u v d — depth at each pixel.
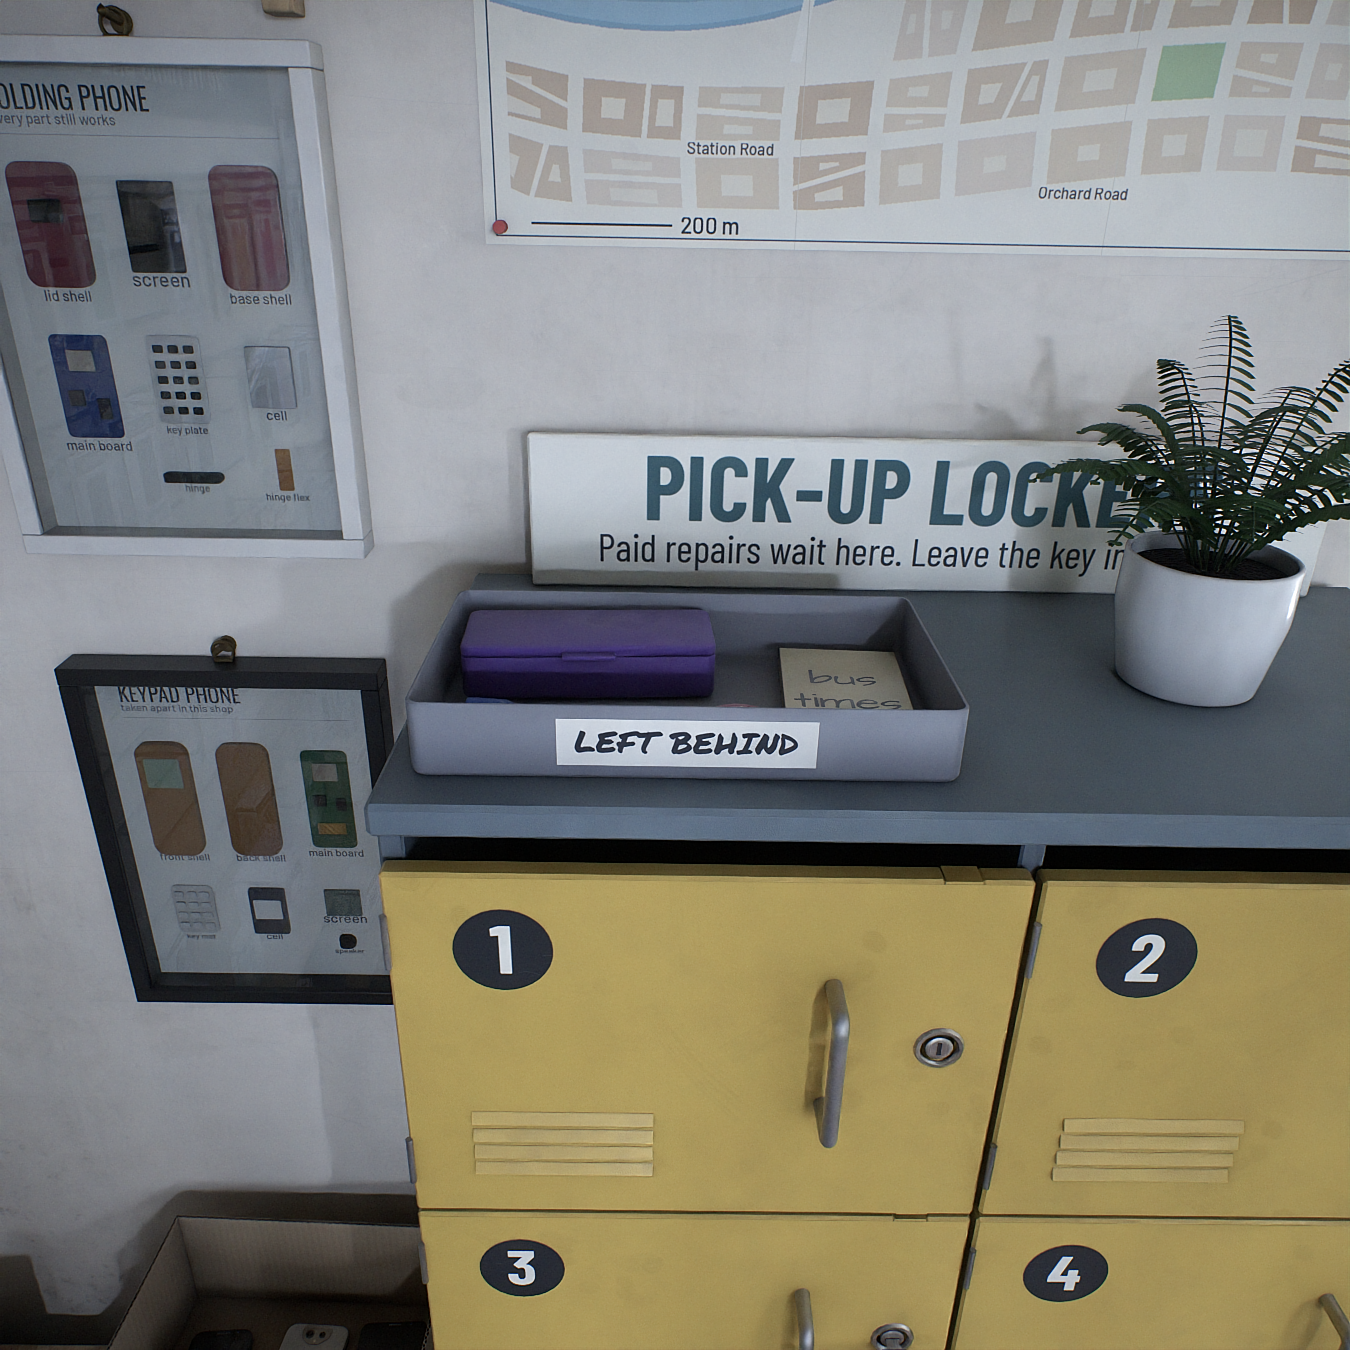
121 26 0.727
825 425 0.845
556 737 0.570
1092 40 0.733
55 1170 1.190
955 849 0.720
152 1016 1.097
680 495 0.822
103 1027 1.103
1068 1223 0.689
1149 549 0.719
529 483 0.819
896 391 0.834
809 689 0.652
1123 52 0.736
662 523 0.832
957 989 0.608
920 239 0.786
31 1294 1.278
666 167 0.766
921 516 0.830
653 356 0.822
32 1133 1.166
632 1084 0.638
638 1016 0.616
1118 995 0.610
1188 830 0.560
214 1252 1.165
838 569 0.848
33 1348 1.224
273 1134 1.168
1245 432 0.599
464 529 0.880
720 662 0.720
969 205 0.776
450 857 0.719
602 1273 0.709
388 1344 1.141
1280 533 0.621
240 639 0.921
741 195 0.773
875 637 0.729
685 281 0.799
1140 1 0.723
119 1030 1.105
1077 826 0.559
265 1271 1.176
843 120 0.753
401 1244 1.150
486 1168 0.665
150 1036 1.109
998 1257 0.703
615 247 0.789
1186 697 0.672
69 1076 1.132
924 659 0.662
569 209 0.777
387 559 0.891
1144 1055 0.629
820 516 0.829
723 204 0.776
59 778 0.979
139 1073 1.130
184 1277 1.162
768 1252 0.700
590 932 0.591
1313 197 0.775
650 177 0.768
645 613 0.696
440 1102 0.644
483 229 0.784
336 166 0.766
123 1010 1.094
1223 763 0.610
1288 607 0.644
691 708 0.563
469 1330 0.733
